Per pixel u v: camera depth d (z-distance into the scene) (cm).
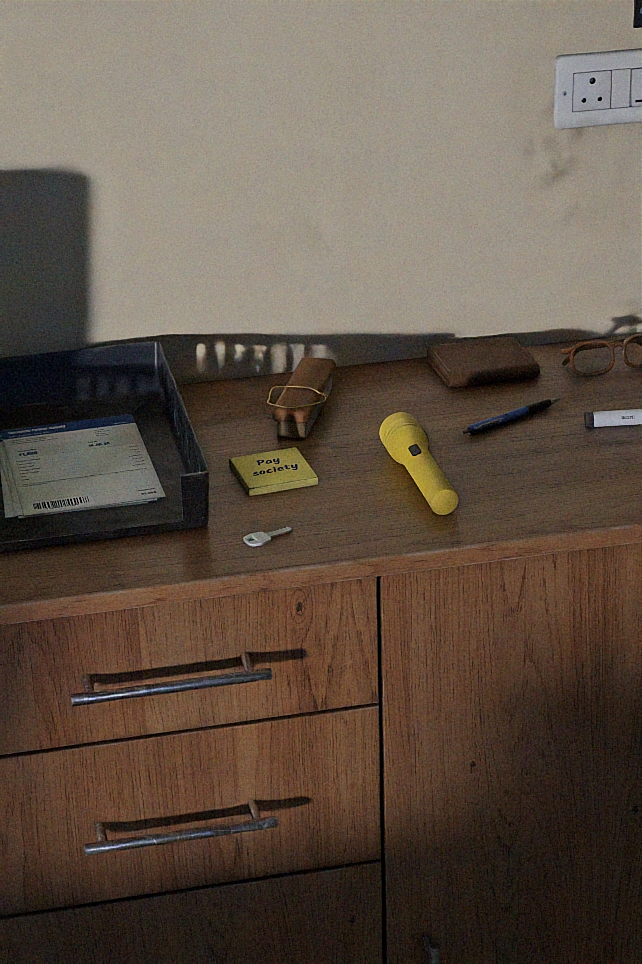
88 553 217.3
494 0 240.9
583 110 248.1
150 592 211.2
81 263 244.3
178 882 229.4
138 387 249.9
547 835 237.2
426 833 233.5
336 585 217.2
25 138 236.5
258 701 221.3
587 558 222.1
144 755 221.3
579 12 243.6
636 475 229.6
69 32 232.3
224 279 248.9
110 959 232.0
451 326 257.8
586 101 247.7
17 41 231.6
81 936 229.8
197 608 214.9
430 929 239.6
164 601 212.0
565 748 232.4
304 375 245.7
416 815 232.1
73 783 221.0
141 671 216.8
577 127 248.9
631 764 235.3
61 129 236.9
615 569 223.5
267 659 219.3
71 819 222.9
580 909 242.9
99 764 220.6
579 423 241.1
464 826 234.2
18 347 247.2
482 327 258.7
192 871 229.1
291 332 253.7
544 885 240.3
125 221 243.2
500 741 230.1
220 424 243.2
